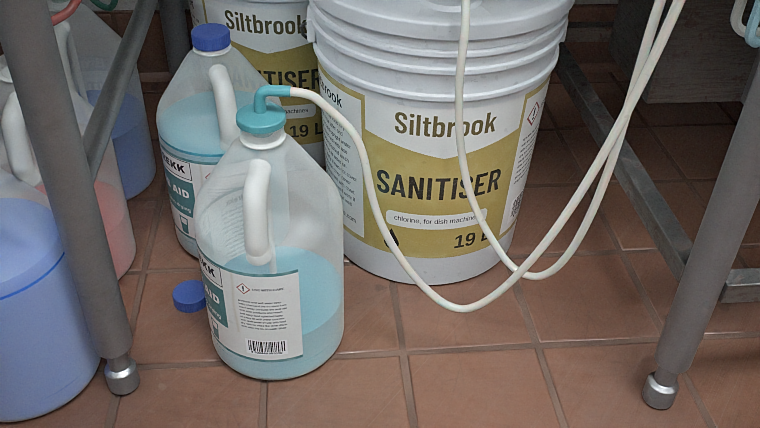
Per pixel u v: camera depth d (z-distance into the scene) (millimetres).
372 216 936
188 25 1355
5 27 568
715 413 841
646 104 1384
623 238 1077
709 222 689
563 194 1159
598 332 933
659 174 1207
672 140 1288
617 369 886
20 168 818
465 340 918
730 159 650
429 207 900
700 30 947
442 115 816
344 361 886
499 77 801
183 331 916
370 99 829
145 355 885
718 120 1346
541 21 775
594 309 964
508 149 881
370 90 823
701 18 937
